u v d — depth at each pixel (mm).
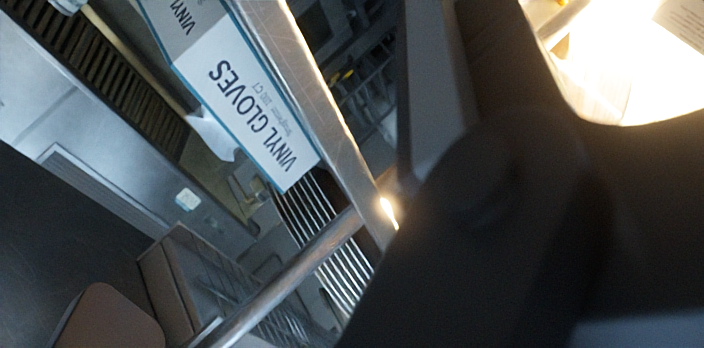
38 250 534
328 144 424
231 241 3246
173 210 2766
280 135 512
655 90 615
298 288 5314
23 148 2035
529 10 984
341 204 767
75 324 99
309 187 781
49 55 1867
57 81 1956
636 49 734
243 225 3270
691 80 552
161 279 712
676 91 583
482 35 53
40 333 461
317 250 571
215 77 411
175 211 2780
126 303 110
